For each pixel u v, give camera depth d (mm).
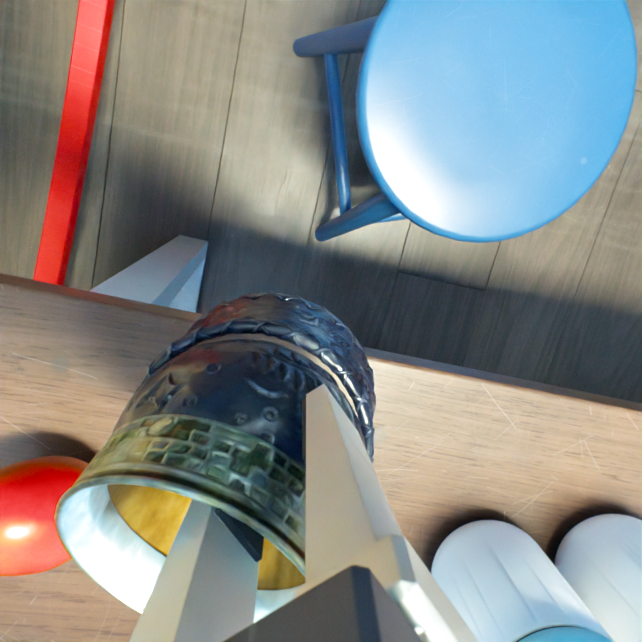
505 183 612
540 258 1108
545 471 369
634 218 1108
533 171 612
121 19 929
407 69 572
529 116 598
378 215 733
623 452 371
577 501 377
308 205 1033
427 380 344
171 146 983
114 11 925
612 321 1159
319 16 957
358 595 60
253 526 136
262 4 944
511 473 367
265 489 144
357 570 63
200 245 936
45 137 960
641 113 1058
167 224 1015
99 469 149
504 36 576
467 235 620
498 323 1134
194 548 123
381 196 702
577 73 592
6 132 952
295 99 985
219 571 124
